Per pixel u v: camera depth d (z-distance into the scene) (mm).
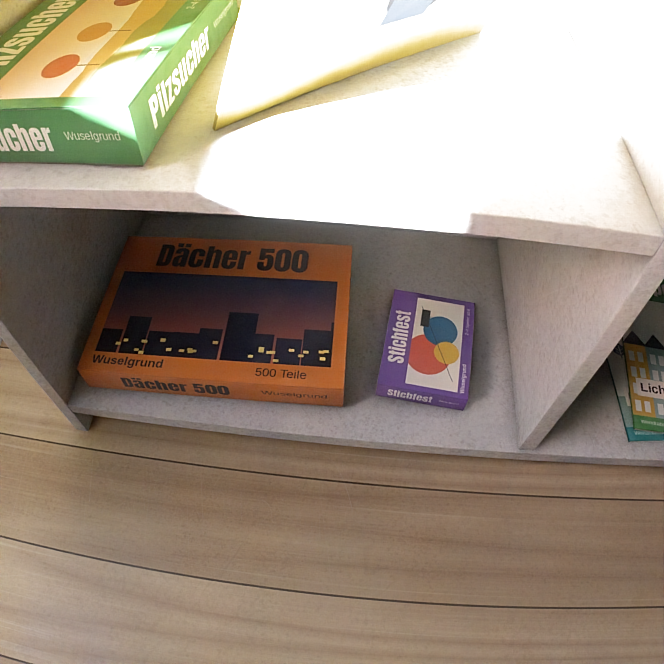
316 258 739
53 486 669
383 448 648
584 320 471
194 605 591
